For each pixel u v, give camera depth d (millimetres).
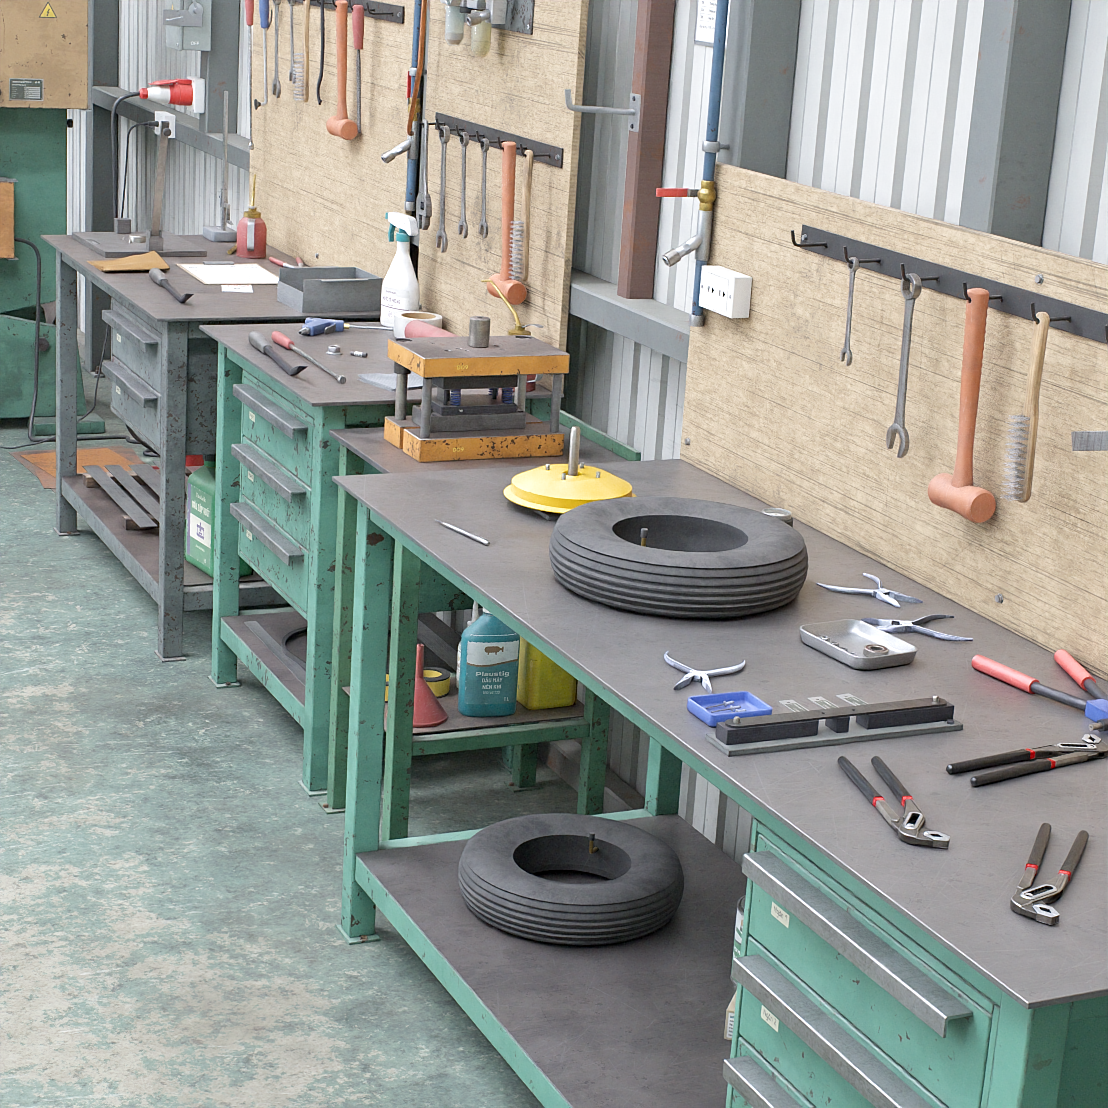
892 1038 2393
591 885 3701
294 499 4633
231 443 5086
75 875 4204
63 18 7078
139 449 7374
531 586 3285
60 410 6261
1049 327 3095
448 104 5014
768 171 3919
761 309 3809
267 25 6024
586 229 4688
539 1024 3401
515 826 3896
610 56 4538
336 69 5661
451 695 4488
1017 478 3074
